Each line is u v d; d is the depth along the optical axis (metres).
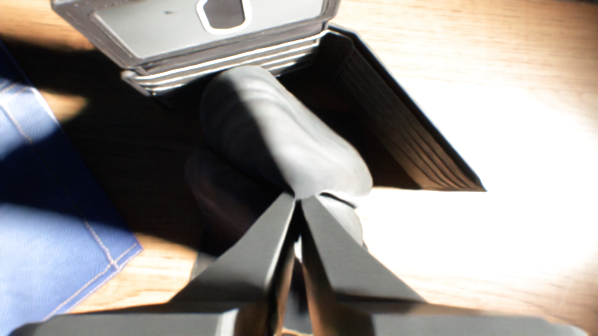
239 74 0.207
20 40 0.280
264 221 0.101
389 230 0.289
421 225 0.291
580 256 0.297
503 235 0.294
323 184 0.121
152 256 0.279
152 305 0.064
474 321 0.050
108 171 0.280
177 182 0.282
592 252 0.297
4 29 0.280
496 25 0.300
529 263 0.294
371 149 0.291
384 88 0.214
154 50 0.166
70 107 0.280
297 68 0.250
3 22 0.280
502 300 0.292
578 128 0.301
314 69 0.281
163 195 0.281
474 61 0.298
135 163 0.281
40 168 0.275
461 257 0.292
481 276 0.292
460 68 0.297
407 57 0.296
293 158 0.131
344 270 0.081
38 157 0.275
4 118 0.275
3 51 0.277
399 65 0.295
